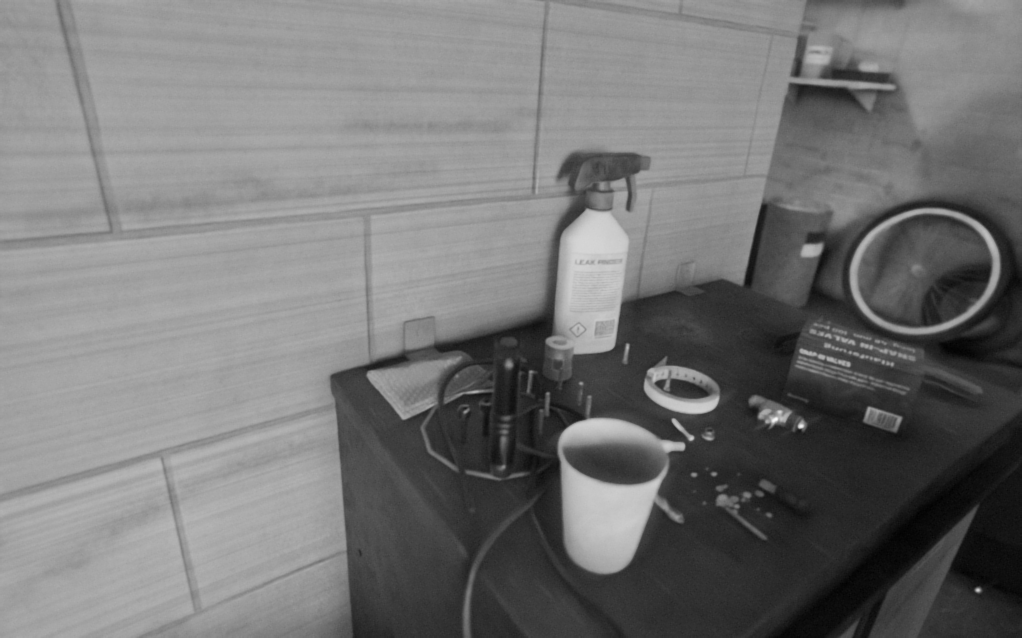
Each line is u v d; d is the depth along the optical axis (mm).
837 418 656
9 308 479
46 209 470
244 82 517
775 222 2871
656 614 405
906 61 2677
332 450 711
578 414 618
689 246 982
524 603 406
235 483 652
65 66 446
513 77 673
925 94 2640
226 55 502
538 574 430
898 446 613
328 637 819
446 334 750
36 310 490
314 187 586
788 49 949
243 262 572
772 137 1010
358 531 706
